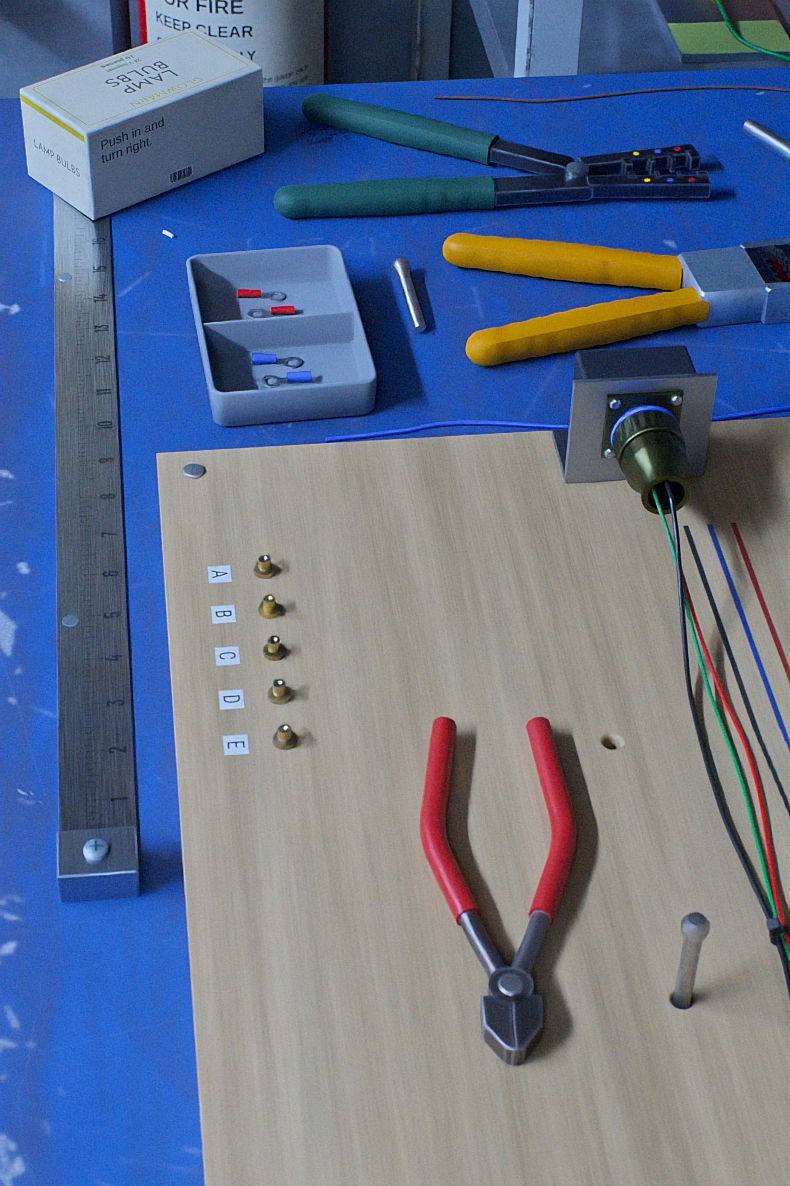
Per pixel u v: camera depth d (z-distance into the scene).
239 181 1.134
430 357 1.019
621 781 0.792
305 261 1.056
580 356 0.909
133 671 0.855
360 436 0.970
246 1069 0.693
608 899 0.750
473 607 0.861
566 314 1.017
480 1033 0.706
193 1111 0.702
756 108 1.206
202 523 0.896
